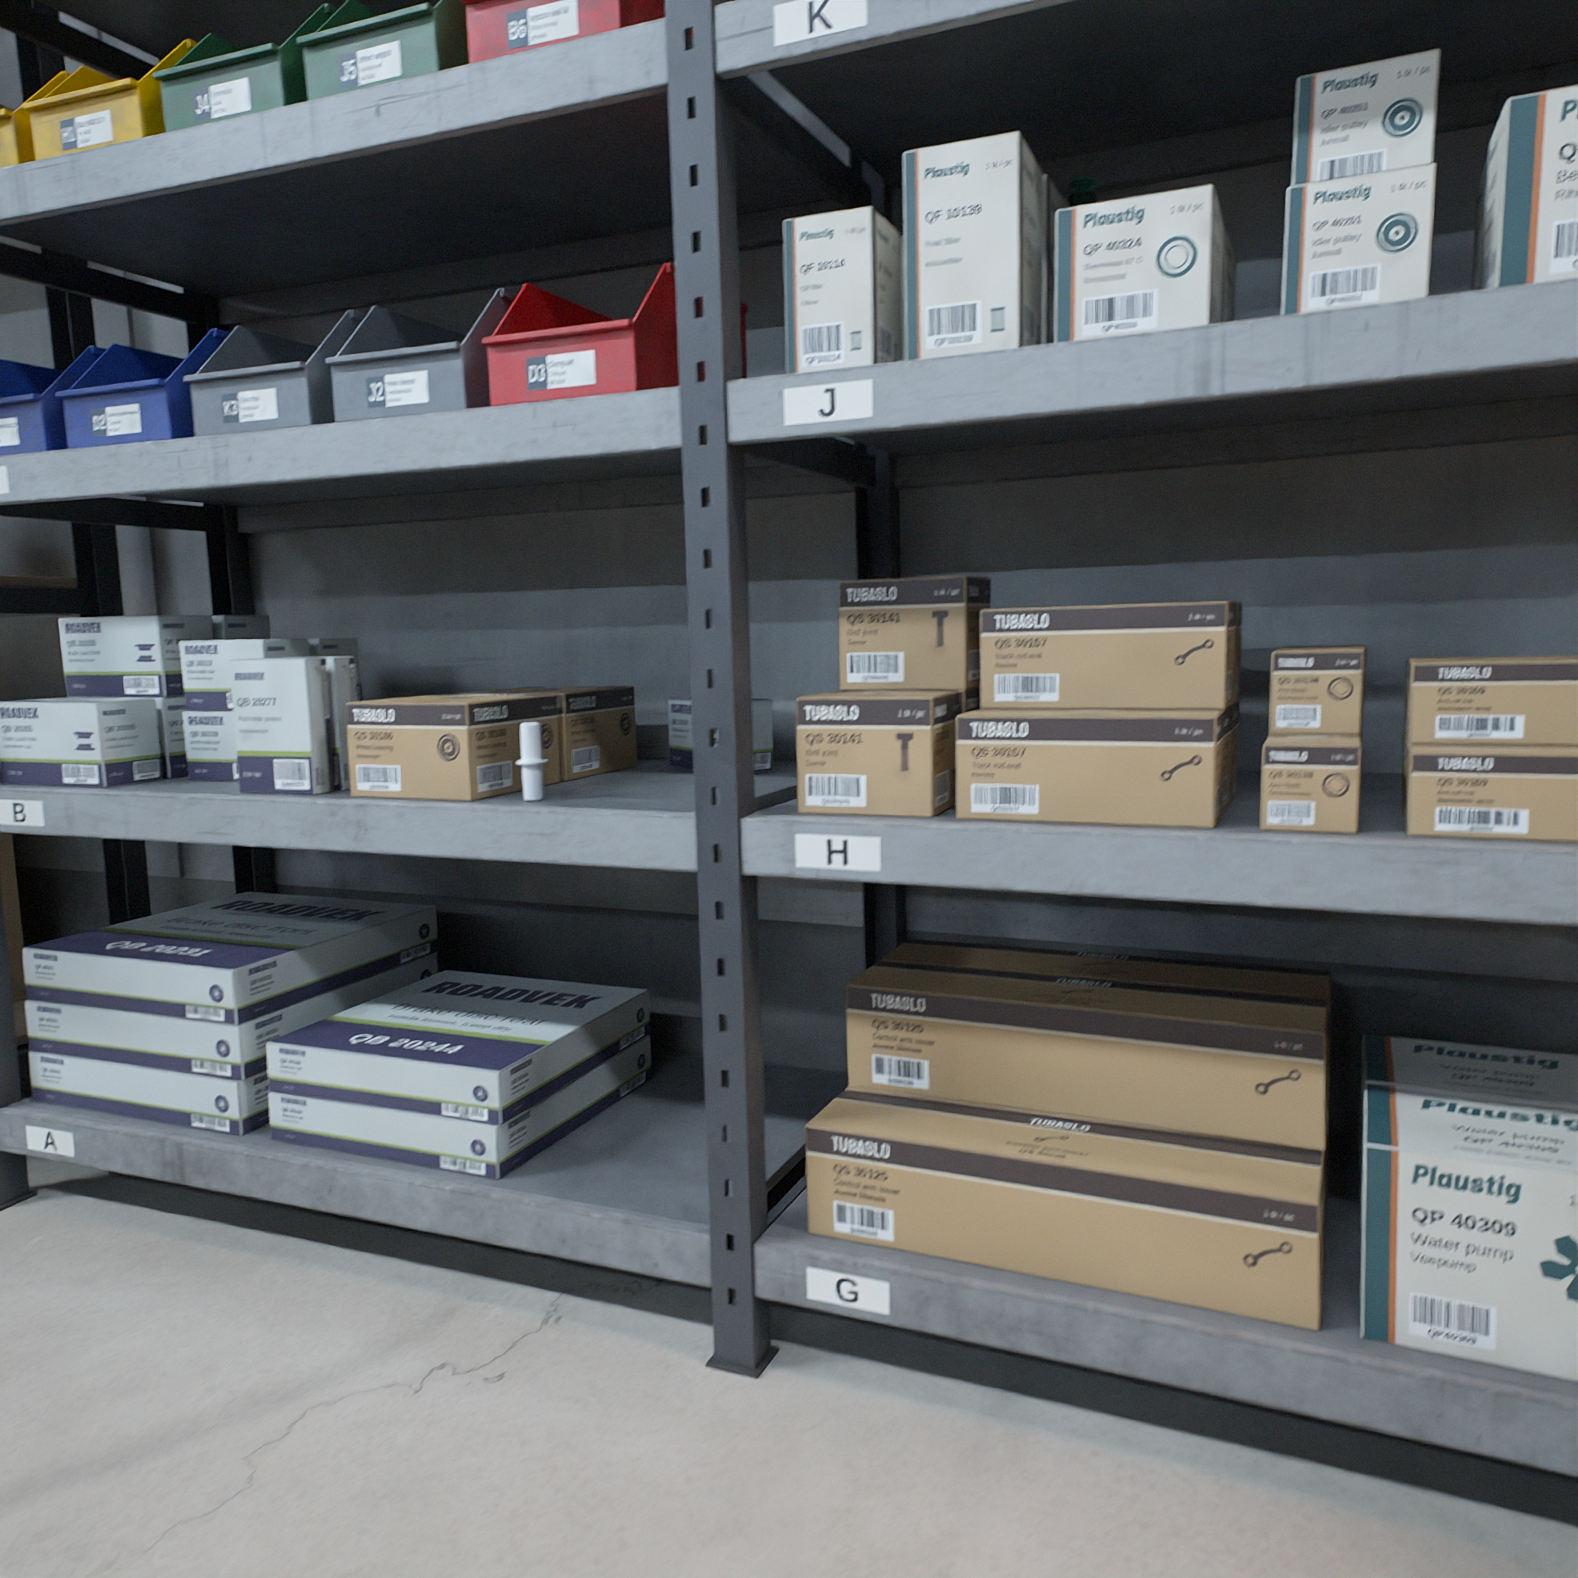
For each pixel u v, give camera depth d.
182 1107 1.447
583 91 1.065
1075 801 1.004
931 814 1.056
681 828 1.113
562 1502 0.990
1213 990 1.182
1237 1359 0.976
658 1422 1.083
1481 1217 0.926
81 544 1.804
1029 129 1.245
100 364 1.414
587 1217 1.204
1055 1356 1.034
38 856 2.104
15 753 1.485
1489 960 1.274
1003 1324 1.048
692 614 1.080
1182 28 1.048
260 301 1.757
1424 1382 0.925
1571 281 0.811
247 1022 1.414
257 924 1.612
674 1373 1.152
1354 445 1.246
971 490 1.421
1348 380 0.866
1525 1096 1.038
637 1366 1.165
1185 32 1.055
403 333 1.320
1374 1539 0.935
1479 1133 0.967
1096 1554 0.923
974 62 1.095
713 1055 1.124
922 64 1.095
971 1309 1.058
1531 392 1.155
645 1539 0.948
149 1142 1.429
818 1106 1.450
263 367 1.255
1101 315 0.953
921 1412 1.087
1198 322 0.928
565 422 1.110
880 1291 1.089
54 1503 1.016
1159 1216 1.018
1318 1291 0.976
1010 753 1.020
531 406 1.121
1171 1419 1.072
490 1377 1.156
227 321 1.784
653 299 1.132
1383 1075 1.089
